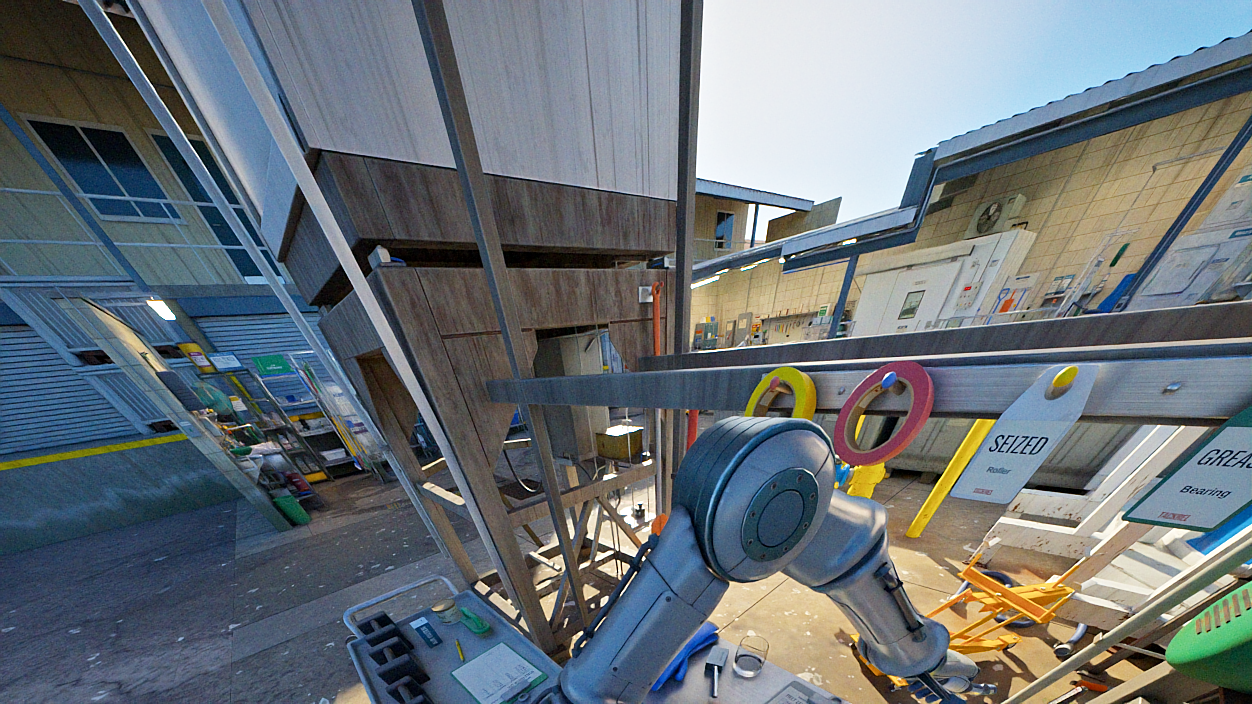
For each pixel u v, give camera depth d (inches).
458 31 31.81
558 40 36.05
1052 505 103.43
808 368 19.62
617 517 77.90
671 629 9.51
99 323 127.50
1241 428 11.18
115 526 231.24
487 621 49.53
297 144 30.75
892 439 16.91
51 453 212.32
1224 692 27.69
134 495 229.79
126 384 239.98
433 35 24.39
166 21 37.85
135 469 224.76
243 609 126.77
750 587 105.56
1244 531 51.77
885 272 291.41
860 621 12.30
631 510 96.32
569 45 36.73
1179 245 220.42
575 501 67.39
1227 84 141.97
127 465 221.98
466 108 27.01
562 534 55.36
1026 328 29.63
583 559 130.54
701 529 7.62
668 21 40.88
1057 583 61.46
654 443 76.70
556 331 78.85
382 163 32.82
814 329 398.43
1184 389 12.04
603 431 80.41
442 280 38.64
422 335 39.80
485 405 48.00
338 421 234.41
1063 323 28.25
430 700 37.62
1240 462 11.51
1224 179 215.89
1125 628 38.75
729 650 35.61
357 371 61.78
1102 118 161.94
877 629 12.62
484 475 52.60
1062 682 69.34
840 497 8.36
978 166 190.50
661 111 44.92
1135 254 247.74
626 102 42.17
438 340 40.96
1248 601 25.50
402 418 77.28
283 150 28.82
